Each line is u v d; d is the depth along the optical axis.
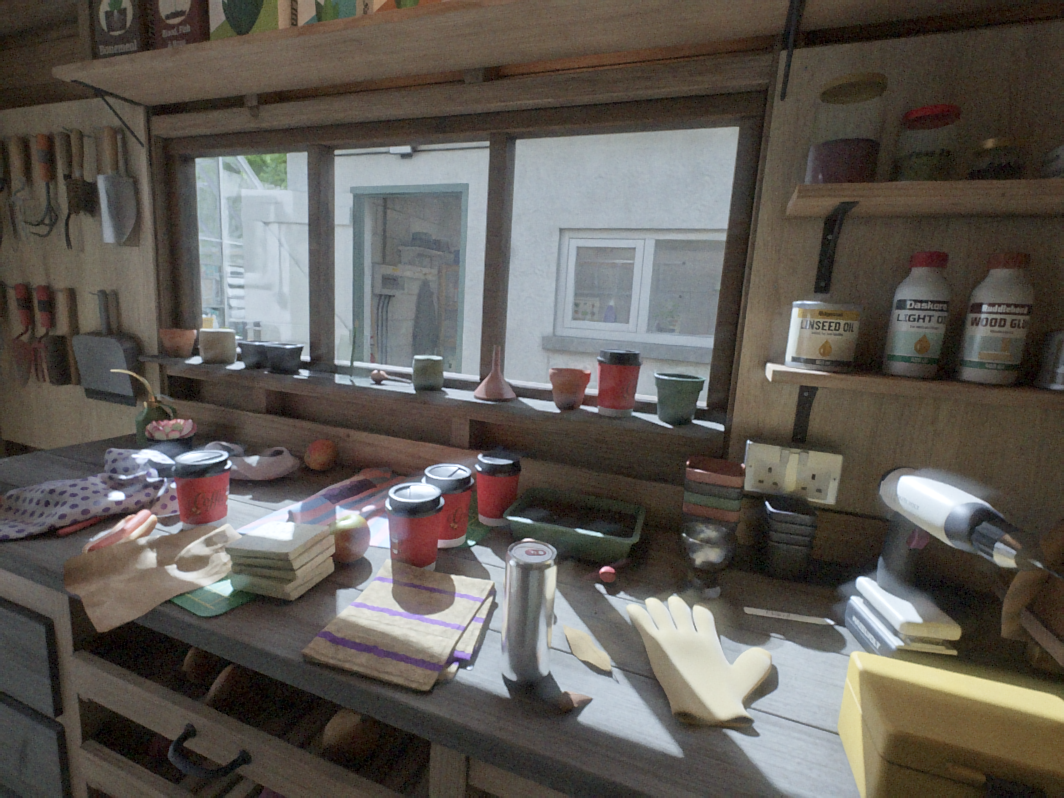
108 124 1.408
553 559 0.551
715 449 0.962
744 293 0.909
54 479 1.060
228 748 0.679
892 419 0.844
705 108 0.920
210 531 0.835
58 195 1.523
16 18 1.520
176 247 1.441
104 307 1.469
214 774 0.638
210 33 1.095
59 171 1.507
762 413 0.914
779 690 0.581
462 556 0.843
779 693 0.576
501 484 0.936
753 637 0.675
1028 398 0.660
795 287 0.869
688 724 0.524
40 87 1.611
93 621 0.631
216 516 0.880
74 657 0.787
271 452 1.132
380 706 0.543
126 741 0.872
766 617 0.722
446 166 3.054
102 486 0.910
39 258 1.596
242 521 0.921
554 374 1.001
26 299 1.623
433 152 3.072
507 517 0.870
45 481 1.047
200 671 0.796
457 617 0.651
